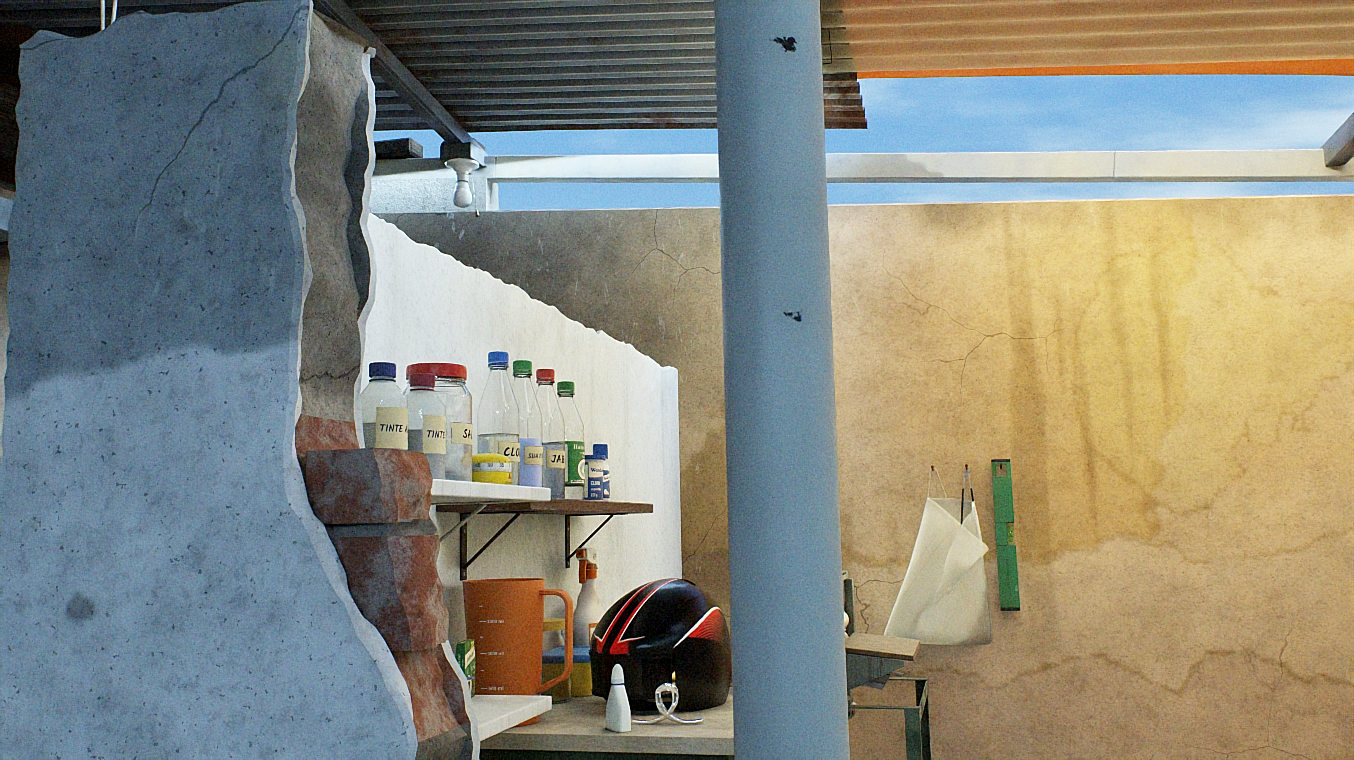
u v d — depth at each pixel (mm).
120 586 1048
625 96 3126
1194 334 2992
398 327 1688
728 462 763
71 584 1062
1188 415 2971
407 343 1713
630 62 2916
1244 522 2908
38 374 1100
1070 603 2986
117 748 1028
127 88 1115
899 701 3061
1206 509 2933
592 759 1694
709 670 1862
